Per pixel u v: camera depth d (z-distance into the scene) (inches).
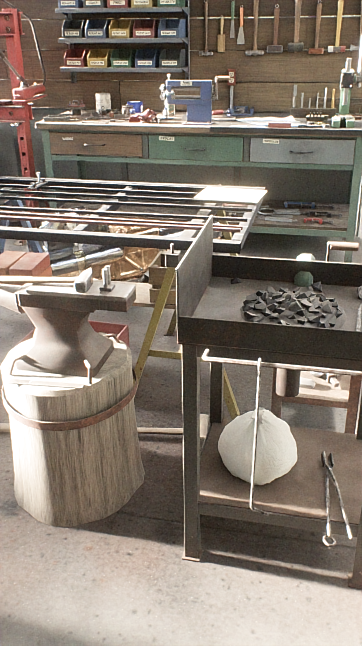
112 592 74.40
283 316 69.21
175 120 170.78
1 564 78.41
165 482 91.68
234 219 99.66
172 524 84.14
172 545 80.83
